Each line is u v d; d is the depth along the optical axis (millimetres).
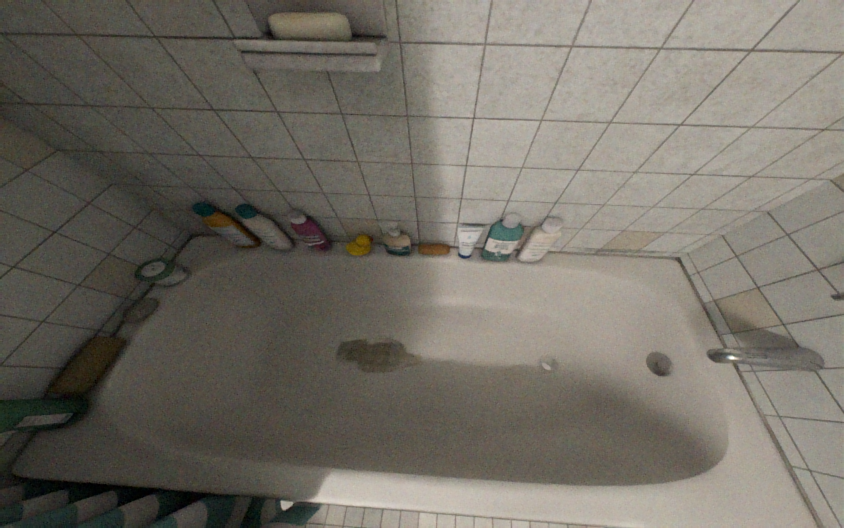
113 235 668
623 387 824
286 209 713
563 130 449
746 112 402
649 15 307
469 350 974
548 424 835
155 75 405
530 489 511
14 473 524
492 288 963
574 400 875
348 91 410
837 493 467
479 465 592
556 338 995
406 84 395
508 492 508
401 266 858
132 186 662
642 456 634
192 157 558
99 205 636
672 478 531
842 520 459
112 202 660
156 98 440
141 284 740
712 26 313
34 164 532
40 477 520
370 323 1032
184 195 683
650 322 789
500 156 507
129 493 525
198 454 545
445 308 1062
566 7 305
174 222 814
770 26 310
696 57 342
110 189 654
